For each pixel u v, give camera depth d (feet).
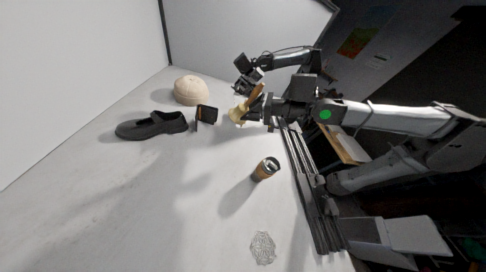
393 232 2.760
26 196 0.749
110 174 1.025
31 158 0.844
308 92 0.839
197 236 0.967
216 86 2.792
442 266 4.518
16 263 0.577
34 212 0.720
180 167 1.298
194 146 1.535
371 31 4.176
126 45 1.510
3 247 0.591
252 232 1.122
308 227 1.332
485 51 1.927
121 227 0.840
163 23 2.112
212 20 2.156
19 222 0.669
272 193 1.472
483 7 1.931
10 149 0.732
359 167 1.078
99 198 0.896
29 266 0.588
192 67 2.874
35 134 0.847
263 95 1.069
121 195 0.961
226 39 2.422
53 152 0.966
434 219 4.563
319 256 1.163
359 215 5.120
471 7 2.063
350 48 4.946
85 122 1.211
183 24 2.184
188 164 1.353
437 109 0.594
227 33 2.335
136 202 0.969
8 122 0.705
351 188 1.118
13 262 0.575
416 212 4.050
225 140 1.784
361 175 1.019
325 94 5.389
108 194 0.933
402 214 4.427
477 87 1.993
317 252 1.168
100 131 1.233
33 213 0.715
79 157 1.017
